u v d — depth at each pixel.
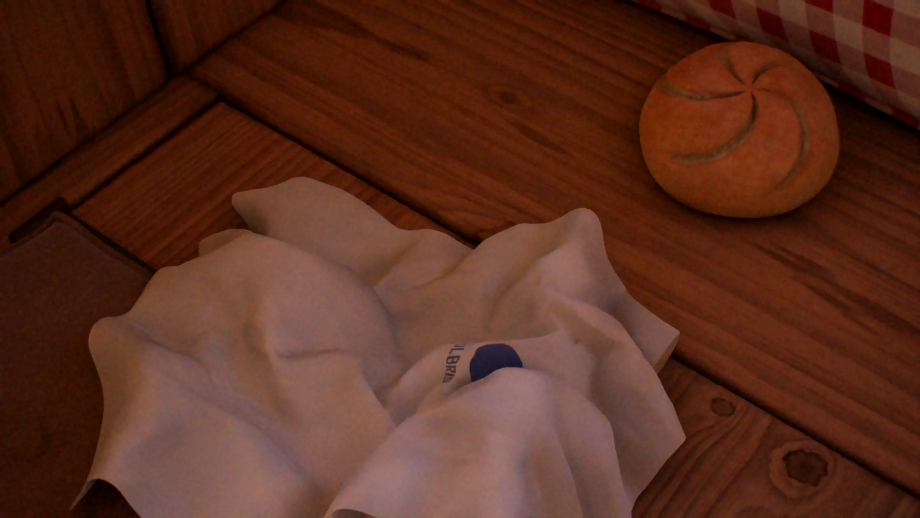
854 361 0.554
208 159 0.643
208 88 0.679
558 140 0.648
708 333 0.566
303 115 0.663
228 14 0.691
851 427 0.532
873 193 0.620
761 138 0.583
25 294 0.551
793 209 0.602
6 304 0.547
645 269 0.591
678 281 0.586
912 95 0.617
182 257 0.600
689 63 0.612
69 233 0.580
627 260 0.595
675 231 0.606
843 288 0.581
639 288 0.583
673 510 0.508
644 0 0.704
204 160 0.643
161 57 0.666
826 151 0.595
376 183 0.634
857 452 0.525
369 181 0.637
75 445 0.505
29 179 0.629
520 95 0.671
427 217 0.623
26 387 0.521
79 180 0.635
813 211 0.613
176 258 0.600
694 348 0.560
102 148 0.650
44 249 0.572
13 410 0.517
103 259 0.569
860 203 0.616
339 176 0.634
